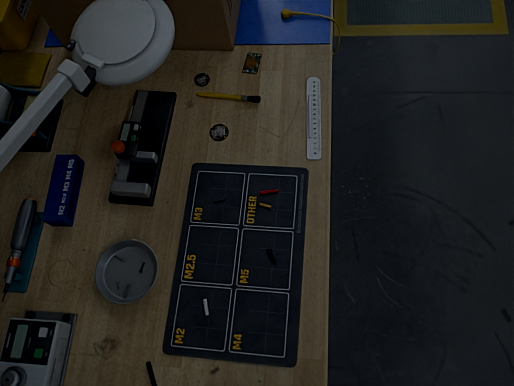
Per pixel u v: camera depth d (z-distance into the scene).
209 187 0.828
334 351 1.421
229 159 0.848
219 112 0.888
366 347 1.415
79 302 0.779
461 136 1.639
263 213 0.799
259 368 0.710
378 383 1.375
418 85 1.733
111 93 0.932
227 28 0.877
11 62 0.986
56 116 0.910
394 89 1.738
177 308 0.755
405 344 1.407
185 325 0.743
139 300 0.769
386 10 1.873
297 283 0.749
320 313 0.731
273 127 0.863
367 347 1.415
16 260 0.782
